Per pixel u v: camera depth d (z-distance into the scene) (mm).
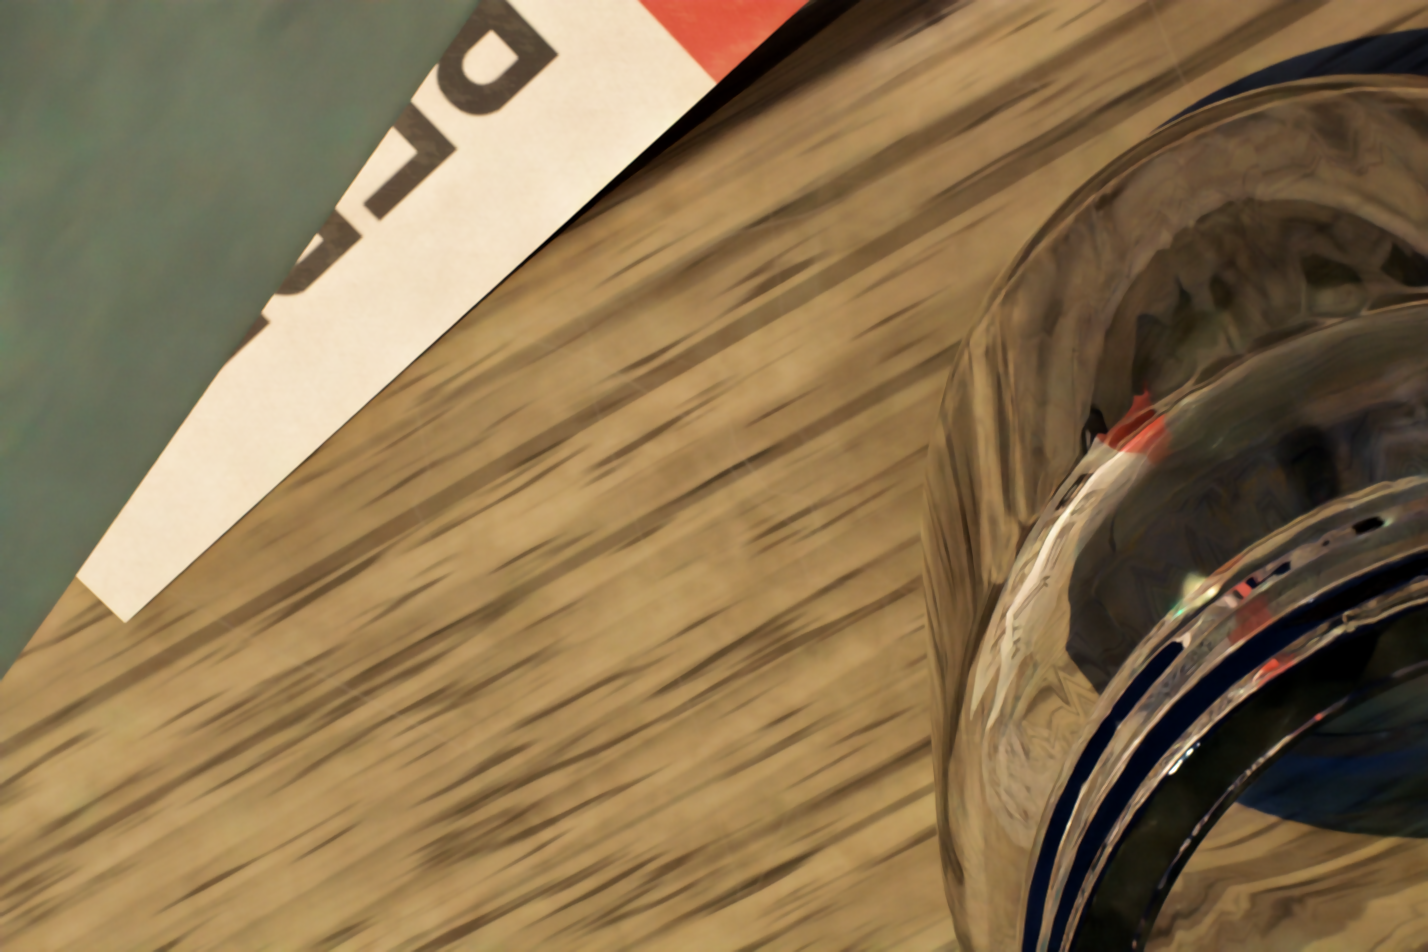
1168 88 327
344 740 352
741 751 351
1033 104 328
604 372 339
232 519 344
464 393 340
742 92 344
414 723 351
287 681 350
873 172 331
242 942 360
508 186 331
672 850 355
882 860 355
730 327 337
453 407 340
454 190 332
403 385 340
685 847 355
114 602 347
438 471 343
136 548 345
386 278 335
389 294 335
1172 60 326
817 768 351
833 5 356
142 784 355
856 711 349
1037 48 327
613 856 356
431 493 343
